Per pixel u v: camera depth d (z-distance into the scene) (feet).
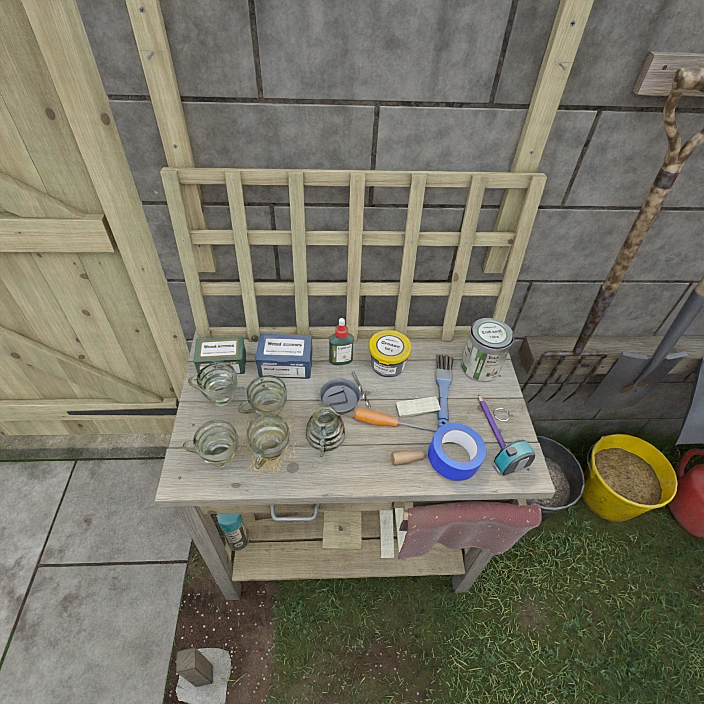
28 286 4.432
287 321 4.568
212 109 3.118
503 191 3.642
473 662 4.945
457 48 2.918
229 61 2.917
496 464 3.515
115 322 4.813
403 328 4.218
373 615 5.194
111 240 4.026
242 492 3.338
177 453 3.515
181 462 3.470
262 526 5.109
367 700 4.702
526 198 3.502
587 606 5.308
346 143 3.319
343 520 5.108
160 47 2.774
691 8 2.809
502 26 2.842
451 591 5.381
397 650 4.990
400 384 4.007
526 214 3.567
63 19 2.849
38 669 4.761
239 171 3.290
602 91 3.133
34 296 4.523
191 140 3.261
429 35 2.861
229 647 4.950
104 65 2.906
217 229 3.788
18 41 3.001
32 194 3.684
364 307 4.487
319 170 3.348
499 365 3.930
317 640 5.020
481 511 3.512
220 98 3.082
